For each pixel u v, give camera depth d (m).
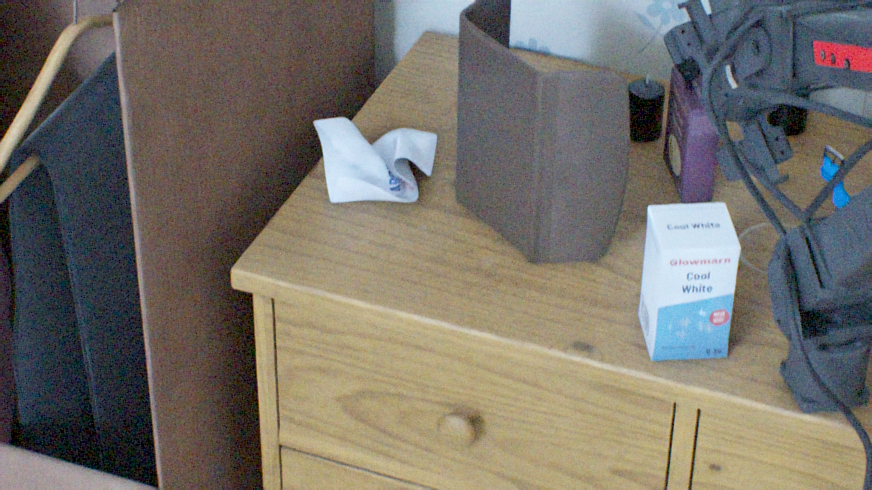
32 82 2.237
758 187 1.829
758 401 1.592
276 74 1.814
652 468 1.689
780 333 1.660
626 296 1.699
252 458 1.986
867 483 1.553
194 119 1.676
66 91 2.225
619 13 1.979
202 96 1.680
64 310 1.992
